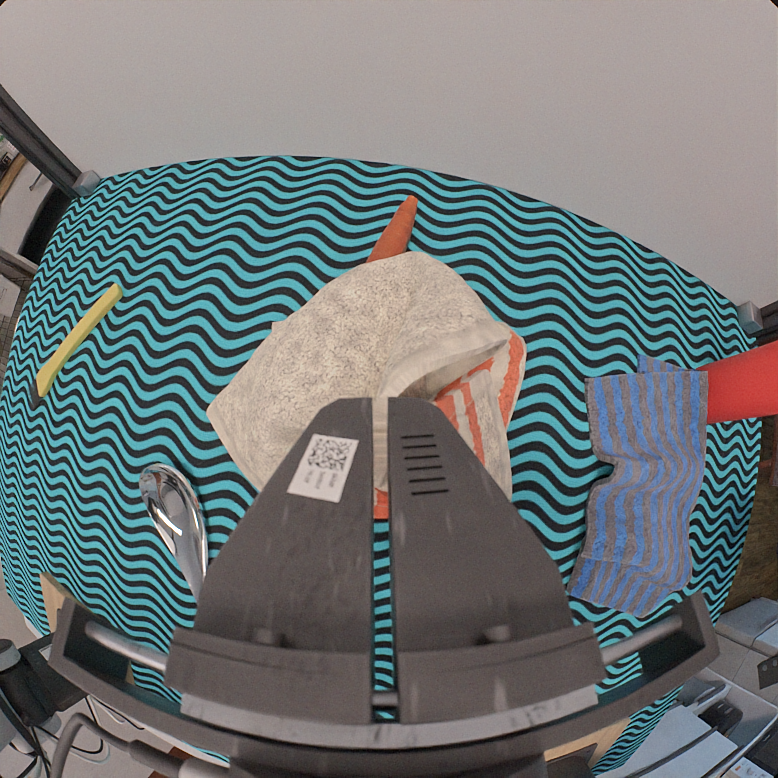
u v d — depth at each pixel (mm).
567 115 150
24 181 410
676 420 210
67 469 214
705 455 197
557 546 206
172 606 198
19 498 206
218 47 124
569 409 221
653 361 221
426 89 165
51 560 197
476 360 181
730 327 232
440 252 239
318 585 56
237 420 209
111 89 132
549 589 54
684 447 202
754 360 142
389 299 199
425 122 197
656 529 185
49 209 707
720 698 391
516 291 234
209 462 217
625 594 193
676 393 210
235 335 230
